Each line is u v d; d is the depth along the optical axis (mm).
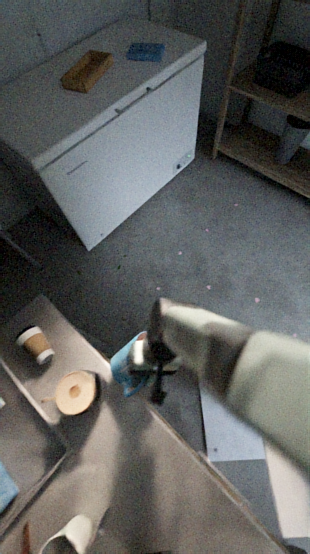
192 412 1391
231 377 184
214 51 1980
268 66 1503
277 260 1754
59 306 1717
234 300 1651
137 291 1725
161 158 1811
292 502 570
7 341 721
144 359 446
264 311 1606
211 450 1301
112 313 1669
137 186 1802
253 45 1769
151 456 581
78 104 1245
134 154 1567
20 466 589
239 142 2088
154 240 1894
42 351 653
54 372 676
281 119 1991
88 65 1376
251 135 2115
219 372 197
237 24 1373
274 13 1537
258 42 1736
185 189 2090
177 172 2111
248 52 1821
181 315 309
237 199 2008
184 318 297
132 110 1339
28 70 1481
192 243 1860
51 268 1850
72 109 1230
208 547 509
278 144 2047
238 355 186
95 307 1696
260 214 1931
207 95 2293
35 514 550
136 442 595
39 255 1906
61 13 1432
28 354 701
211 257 1799
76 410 538
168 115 1581
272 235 1843
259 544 506
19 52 1398
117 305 1691
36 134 1165
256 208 1958
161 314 367
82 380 563
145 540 520
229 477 1259
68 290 1764
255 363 166
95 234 1778
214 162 2201
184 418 1382
